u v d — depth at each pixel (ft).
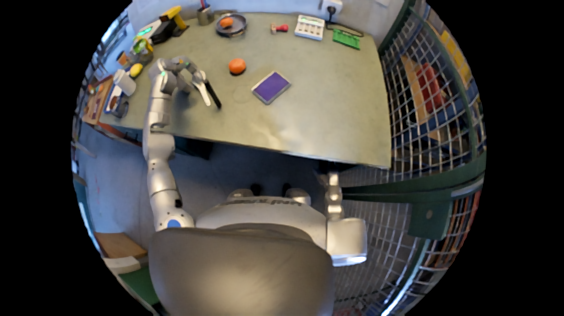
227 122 1.595
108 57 6.165
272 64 1.757
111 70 5.498
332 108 1.656
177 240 0.188
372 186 2.185
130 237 3.691
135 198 4.083
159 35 1.696
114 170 4.225
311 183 4.406
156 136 0.947
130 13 0.871
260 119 1.609
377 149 1.576
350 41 1.890
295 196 2.127
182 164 4.415
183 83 1.299
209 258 0.171
